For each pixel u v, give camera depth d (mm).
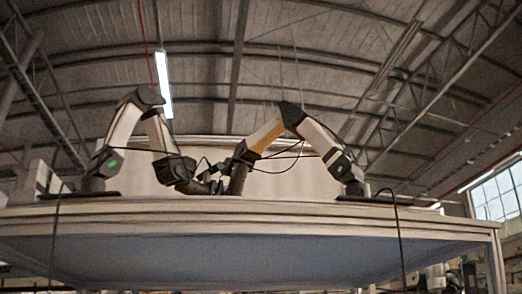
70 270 1168
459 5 4082
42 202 576
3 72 5426
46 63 5451
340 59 6436
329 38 5891
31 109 7000
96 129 8416
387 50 6057
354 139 9669
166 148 873
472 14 4014
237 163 1105
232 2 4844
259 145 1049
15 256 826
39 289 2184
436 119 8444
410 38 3129
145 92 796
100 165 673
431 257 1015
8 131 7542
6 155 8591
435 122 8584
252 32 5776
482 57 5311
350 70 6789
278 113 976
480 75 6184
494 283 710
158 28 3088
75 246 816
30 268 911
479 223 713
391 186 12509
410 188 12218
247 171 1111
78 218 580
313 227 657
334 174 793
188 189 988
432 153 10167
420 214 684
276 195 1756
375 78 4012
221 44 5988
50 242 761
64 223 581
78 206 575
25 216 559
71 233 573
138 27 5273
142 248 871
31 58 4797
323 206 651
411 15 4757
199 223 624
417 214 683
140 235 618
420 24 2859
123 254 933
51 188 4908
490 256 728
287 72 7080
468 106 7662
